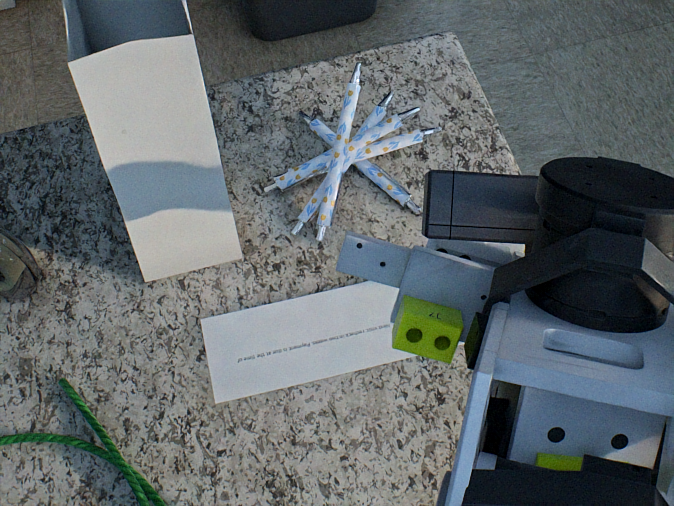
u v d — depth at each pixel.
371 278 0.522
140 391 0.707
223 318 0.741
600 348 0.369
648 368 0.349
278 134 0.856
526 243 0.454
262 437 0.685
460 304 0.503
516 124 1.836
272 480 0.665
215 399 0.703
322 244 0.786
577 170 0.398
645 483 0.316
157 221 0.717
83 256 0.780
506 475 0.320
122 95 0.621
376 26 1.999
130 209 0.698
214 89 0.889
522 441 0.381
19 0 2.061
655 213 0.363
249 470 0.670
